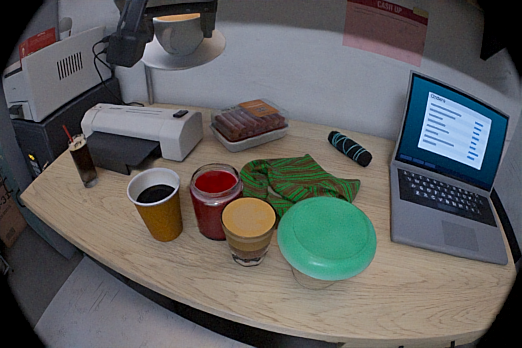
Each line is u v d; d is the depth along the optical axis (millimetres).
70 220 375
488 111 390
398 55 512
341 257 252
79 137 414
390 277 322
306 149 587
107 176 483
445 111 443
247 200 334
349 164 547
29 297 751
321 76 614
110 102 758
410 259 344
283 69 631
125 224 386
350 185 453
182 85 737
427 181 480
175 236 371
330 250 260
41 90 459
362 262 249
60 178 467
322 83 624
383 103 602
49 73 469
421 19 429
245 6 547
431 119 463
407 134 495
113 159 466
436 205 421
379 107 613
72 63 546
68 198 419
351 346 311
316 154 572
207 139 607
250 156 556
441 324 240
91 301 398
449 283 294
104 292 424
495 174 419
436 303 271
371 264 344
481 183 443
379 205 446
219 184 354
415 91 460
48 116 529
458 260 327
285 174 500
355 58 557
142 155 479
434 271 319
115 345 333
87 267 464
